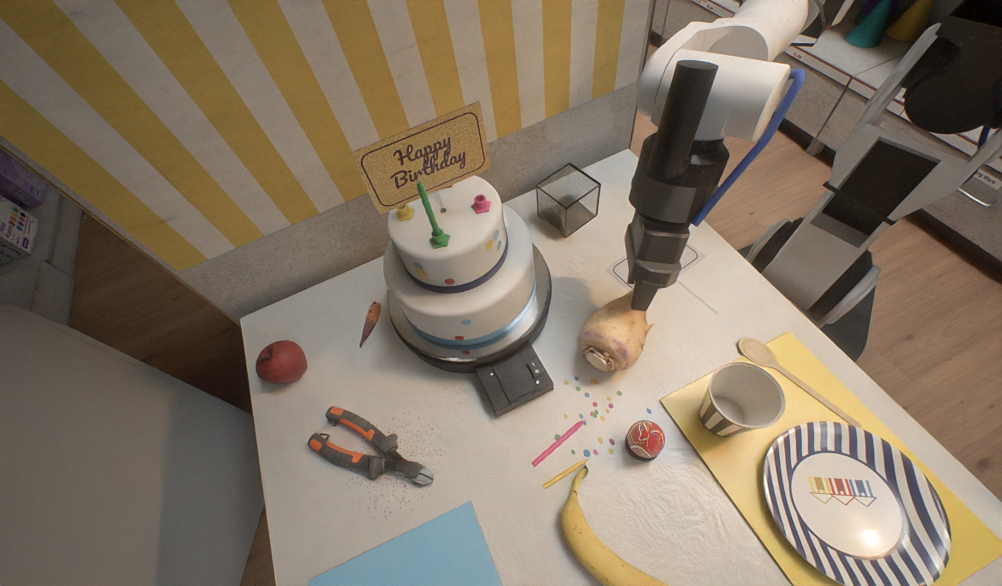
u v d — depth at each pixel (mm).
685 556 485
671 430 558
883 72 1464
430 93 617
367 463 568
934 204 1418
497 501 542
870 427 525
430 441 593
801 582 456
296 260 746
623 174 812
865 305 1214
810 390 555
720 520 499
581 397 598
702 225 725
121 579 872
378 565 518
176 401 1010
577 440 568
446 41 572
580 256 725
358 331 706
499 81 649
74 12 407
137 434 913
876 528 471
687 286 667
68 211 2133
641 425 510
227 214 627
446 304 533
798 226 797
